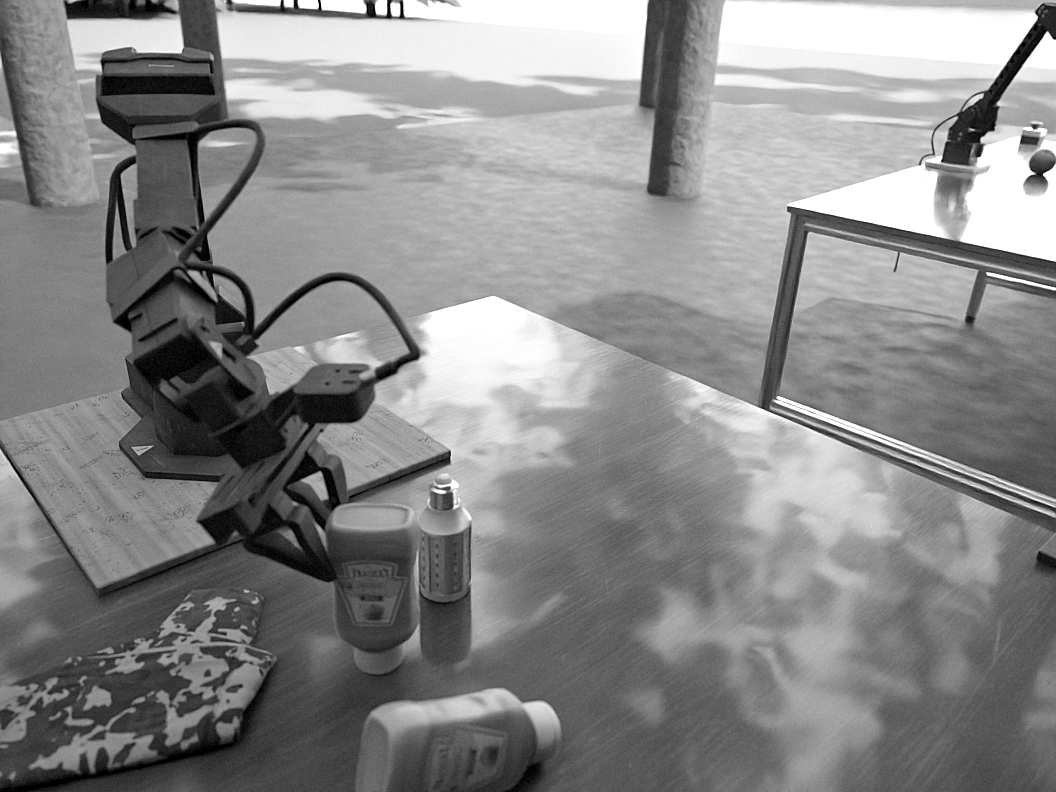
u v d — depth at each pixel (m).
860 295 4.040
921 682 0.712
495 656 0.723
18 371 2.978
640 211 5.412
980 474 2.103
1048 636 0.769
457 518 0.757
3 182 5.554
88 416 1.063
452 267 4.224
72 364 3.045
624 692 0.691
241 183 0.612
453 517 0.754
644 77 10.047
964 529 0.919
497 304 1.514
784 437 1.096
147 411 1.061
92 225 4.697
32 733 0.629
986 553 0.881
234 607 0.745
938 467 2.148
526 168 6.550
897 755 0.642
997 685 0.712
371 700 0.674
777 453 1.058
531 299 3.834
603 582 0.817
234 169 6.160
